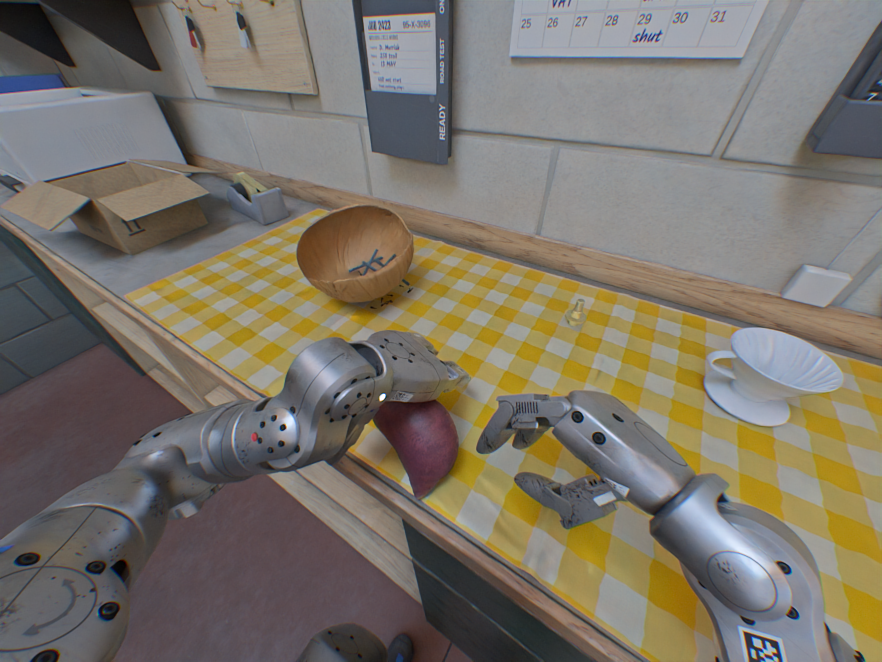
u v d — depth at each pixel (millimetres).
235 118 972
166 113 1156
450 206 745
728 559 172
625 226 575
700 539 180
